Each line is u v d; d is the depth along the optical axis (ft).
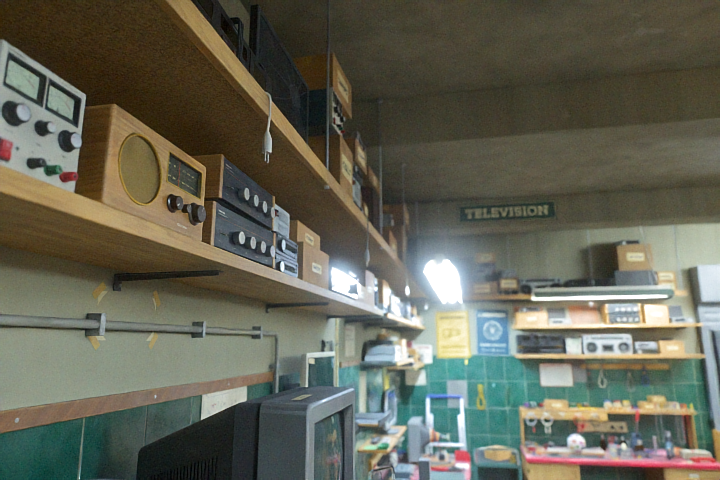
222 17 3.124
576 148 10.406
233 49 3.238
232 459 2.768
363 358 11.836
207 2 3.026
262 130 3.661
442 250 18.778
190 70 2.855
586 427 16.494
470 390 17.554
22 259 2.816
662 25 6.380
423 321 17.692
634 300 17.105
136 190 2.459
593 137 7.781
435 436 14.936
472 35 6.569
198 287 4.662
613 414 16.515
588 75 7.565
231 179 3.452
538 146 8.127
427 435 14.867
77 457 3.140
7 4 2.295
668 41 6.720
